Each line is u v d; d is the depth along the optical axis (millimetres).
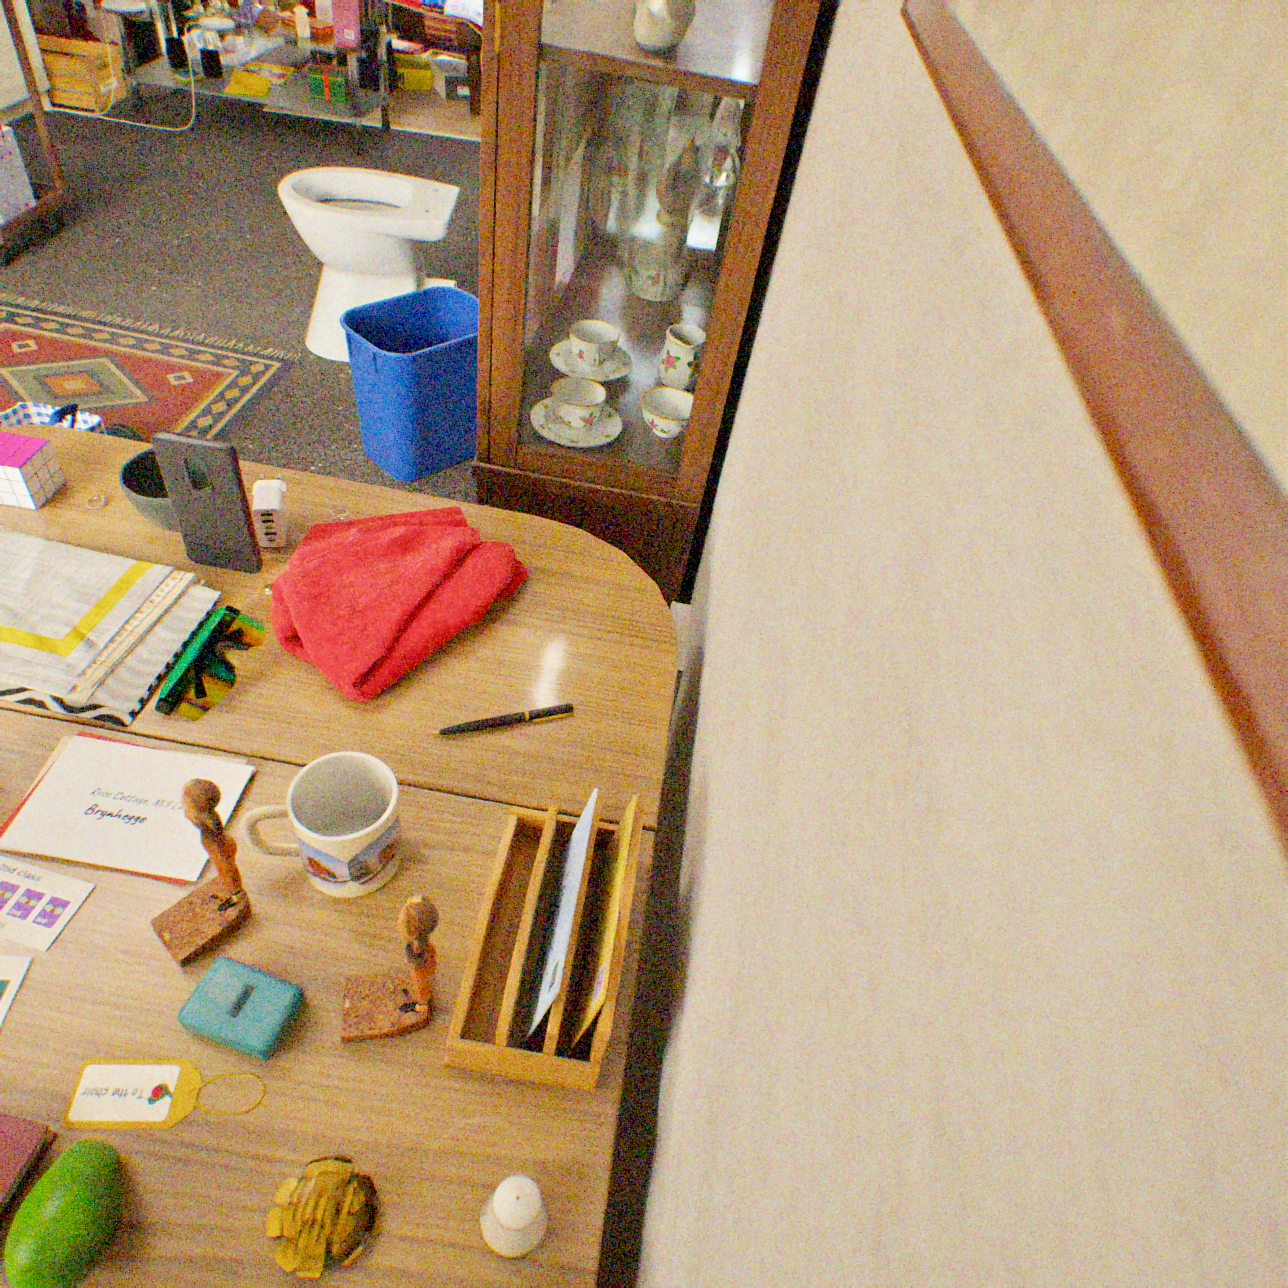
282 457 2288
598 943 640
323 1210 538
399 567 926
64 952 651
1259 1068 109
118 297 2731
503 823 782
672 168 1183
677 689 1318
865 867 281
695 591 1364
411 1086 622
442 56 4870
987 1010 182
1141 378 143
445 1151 597
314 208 2302
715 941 544
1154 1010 131
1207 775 129
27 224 2751
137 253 2946
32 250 2865
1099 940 148
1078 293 170
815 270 676
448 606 904
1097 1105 140
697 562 1453
